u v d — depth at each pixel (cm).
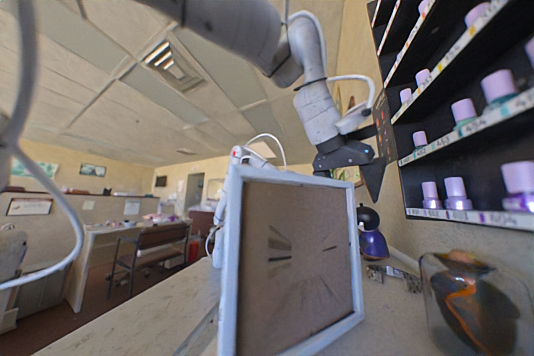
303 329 17.1
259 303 15.0
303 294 17.9
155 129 281.8
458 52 18.1
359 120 19.8
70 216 14.9
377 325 20.4
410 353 16.3
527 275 17.2
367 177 24.7
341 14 101.7
